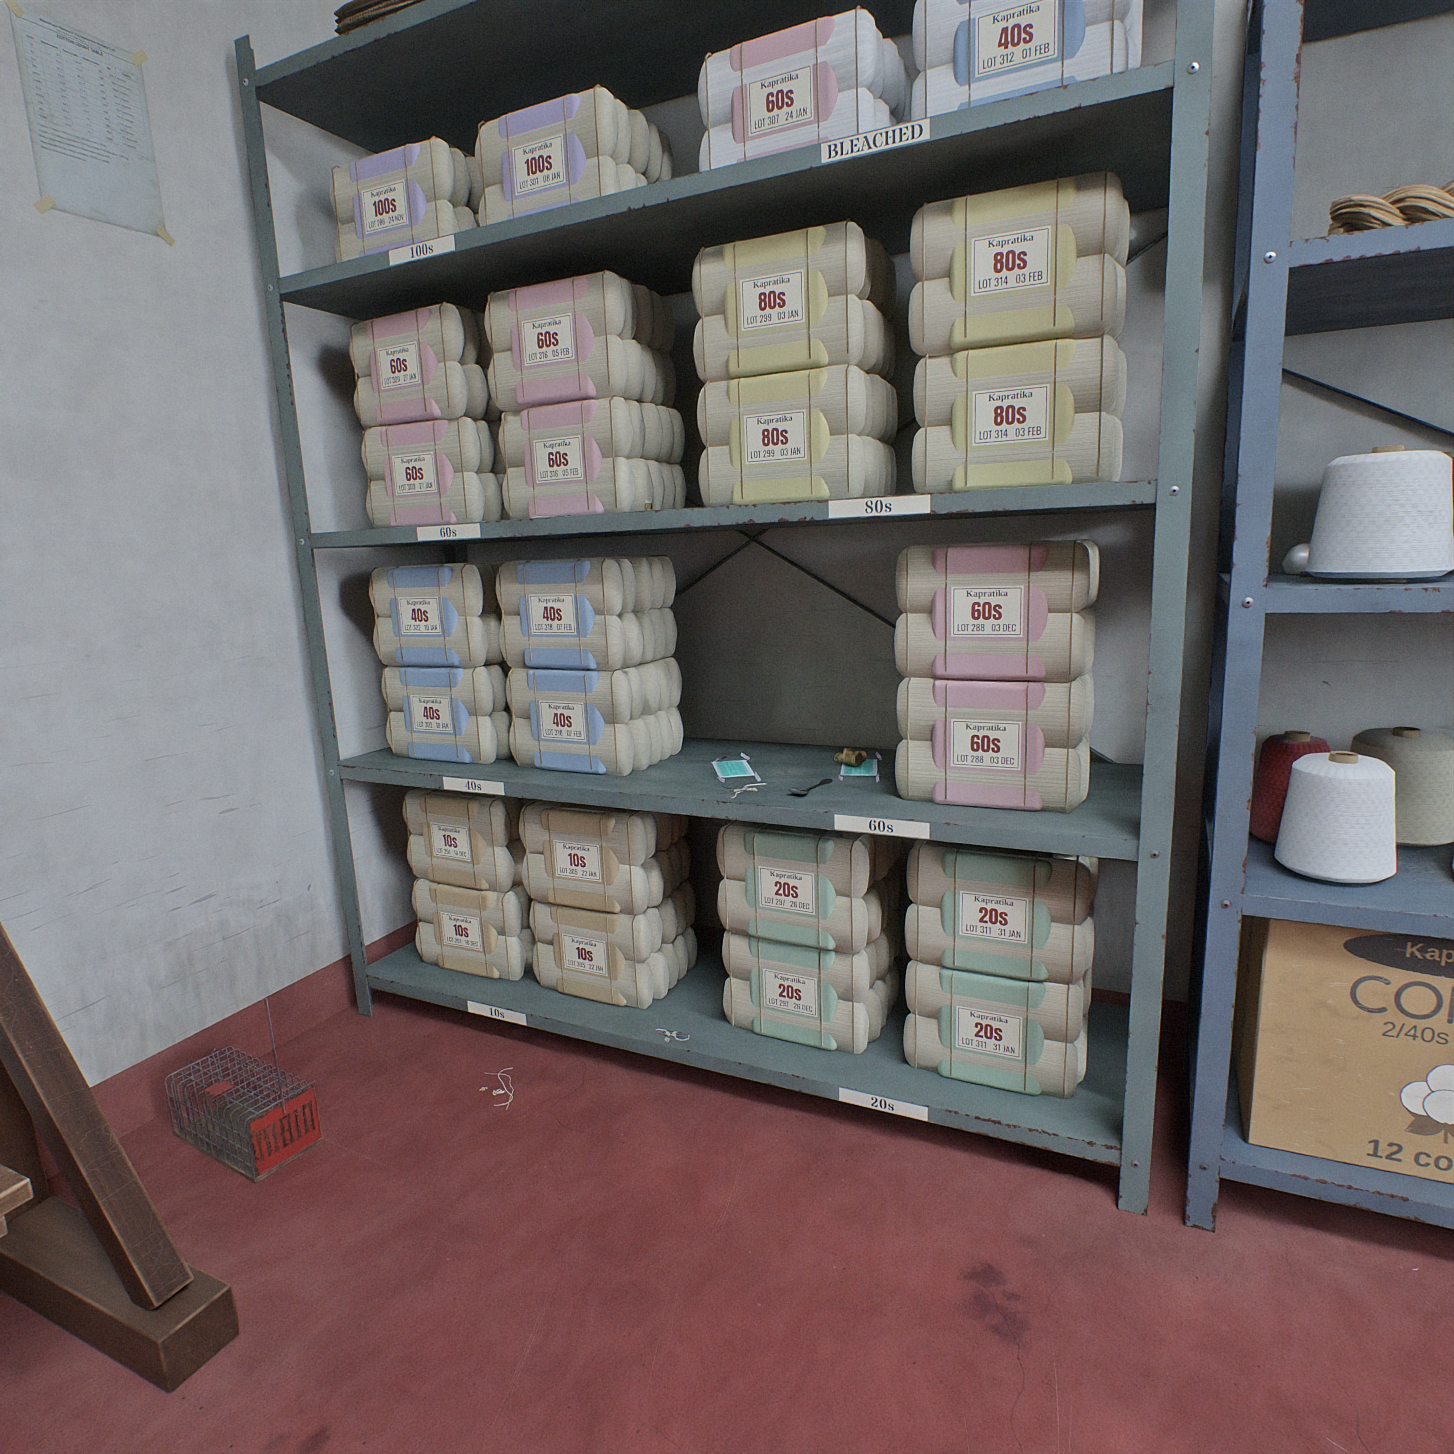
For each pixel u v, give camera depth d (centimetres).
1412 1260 122.7
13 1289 125.4
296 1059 186.2
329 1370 113.4
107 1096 159.8
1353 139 134.8
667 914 184.3
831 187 132.6
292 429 177.7
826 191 134.0
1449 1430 99.0
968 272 126.5
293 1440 104.2
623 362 156.2
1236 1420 101.8
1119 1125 139.0
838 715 189.8
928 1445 100.8
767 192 133.5
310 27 185.0
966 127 115.9
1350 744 150.7
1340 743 151.3
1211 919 121.6
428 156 161.4
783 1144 153.7
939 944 148.1
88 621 153.2
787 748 189.2
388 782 185.7
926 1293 121.7
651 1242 133.0
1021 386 127.0
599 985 182.8
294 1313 122.4
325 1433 105.0
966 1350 112.7
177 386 164.8
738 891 164.0
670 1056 167.5
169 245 161.7
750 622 194.4
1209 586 155.3
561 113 148.4
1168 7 141.5
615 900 176.4
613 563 163.6
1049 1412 104.0
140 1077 165.0
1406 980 117.6
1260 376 107.2
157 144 158.8
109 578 156.0
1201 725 160.1
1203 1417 102.4
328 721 189.5
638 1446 102.2
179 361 164.9
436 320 168.3
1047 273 122.4
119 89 152.3
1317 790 119.9
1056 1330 114.9
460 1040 191.2
